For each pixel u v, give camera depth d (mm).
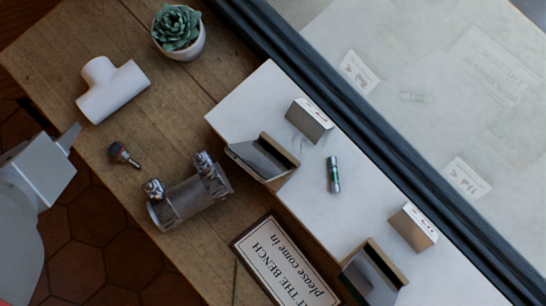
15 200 513
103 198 1583
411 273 808
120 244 1557
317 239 823
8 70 974
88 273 1546
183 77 957
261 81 871
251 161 722
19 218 441
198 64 960
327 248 820
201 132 938
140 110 950
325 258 890
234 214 910
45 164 605
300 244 896
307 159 845
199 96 950
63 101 959
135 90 921
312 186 837
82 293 1536
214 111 866
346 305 876
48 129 1628
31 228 450
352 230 823
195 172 926
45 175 595
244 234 897
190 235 907
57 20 987
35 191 570
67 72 969
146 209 918
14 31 1198
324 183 837
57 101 960
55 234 1570
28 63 975
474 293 798
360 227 823
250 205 911
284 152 828
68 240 1567
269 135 835
